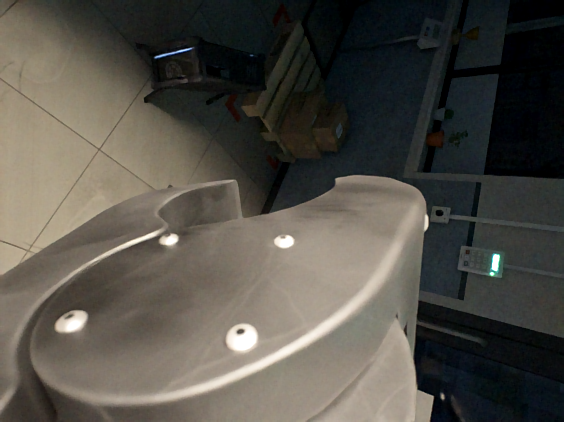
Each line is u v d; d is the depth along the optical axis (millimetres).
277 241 55
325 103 2083
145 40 1358
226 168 1872
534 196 1490
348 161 2095
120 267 52
